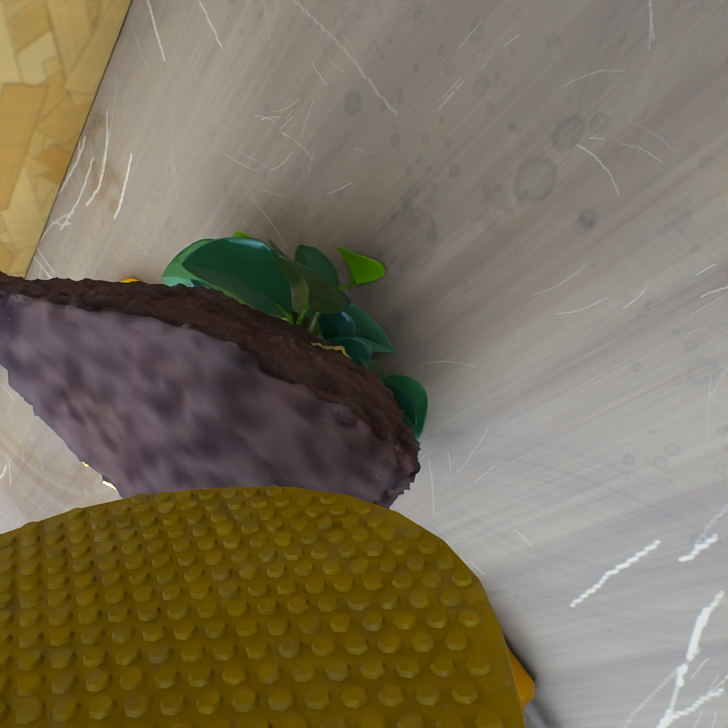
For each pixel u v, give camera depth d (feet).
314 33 0.682
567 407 0.610
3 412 1.599
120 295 0.529
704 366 0.523
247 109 0.775
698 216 0.496
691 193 0.495
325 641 0.286
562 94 0.536
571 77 0.528
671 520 0.575
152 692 0.269
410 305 0.697
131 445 0.532
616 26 0.498
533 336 0.612
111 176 1.004
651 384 0.554
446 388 0.696
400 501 0.789
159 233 0.963
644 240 0.526
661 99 0.491
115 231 1.041
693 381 0.531
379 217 0.692
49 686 0.277
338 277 0.754
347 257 0.692
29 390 0.552
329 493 0.406
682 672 0.609
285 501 0.401
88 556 0.366
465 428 0.694
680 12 0.470
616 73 0.506
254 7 0.725
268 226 0.807
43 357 0.533
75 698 0.270
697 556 0.569
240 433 0.488
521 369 0.630
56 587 0.340
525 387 0.633
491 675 0.265
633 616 0.626
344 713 0.252
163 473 0.530
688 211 0.500
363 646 0.282
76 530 0.393
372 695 0.259
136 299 0.520
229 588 0.325
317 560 0.346
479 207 0.612
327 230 0.745
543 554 0.673
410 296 0.693
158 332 0.483
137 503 0.418
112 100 0.948
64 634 0.303
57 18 0.822
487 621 0.294
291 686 0.267
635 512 0.595
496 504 0.695
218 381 0.479
